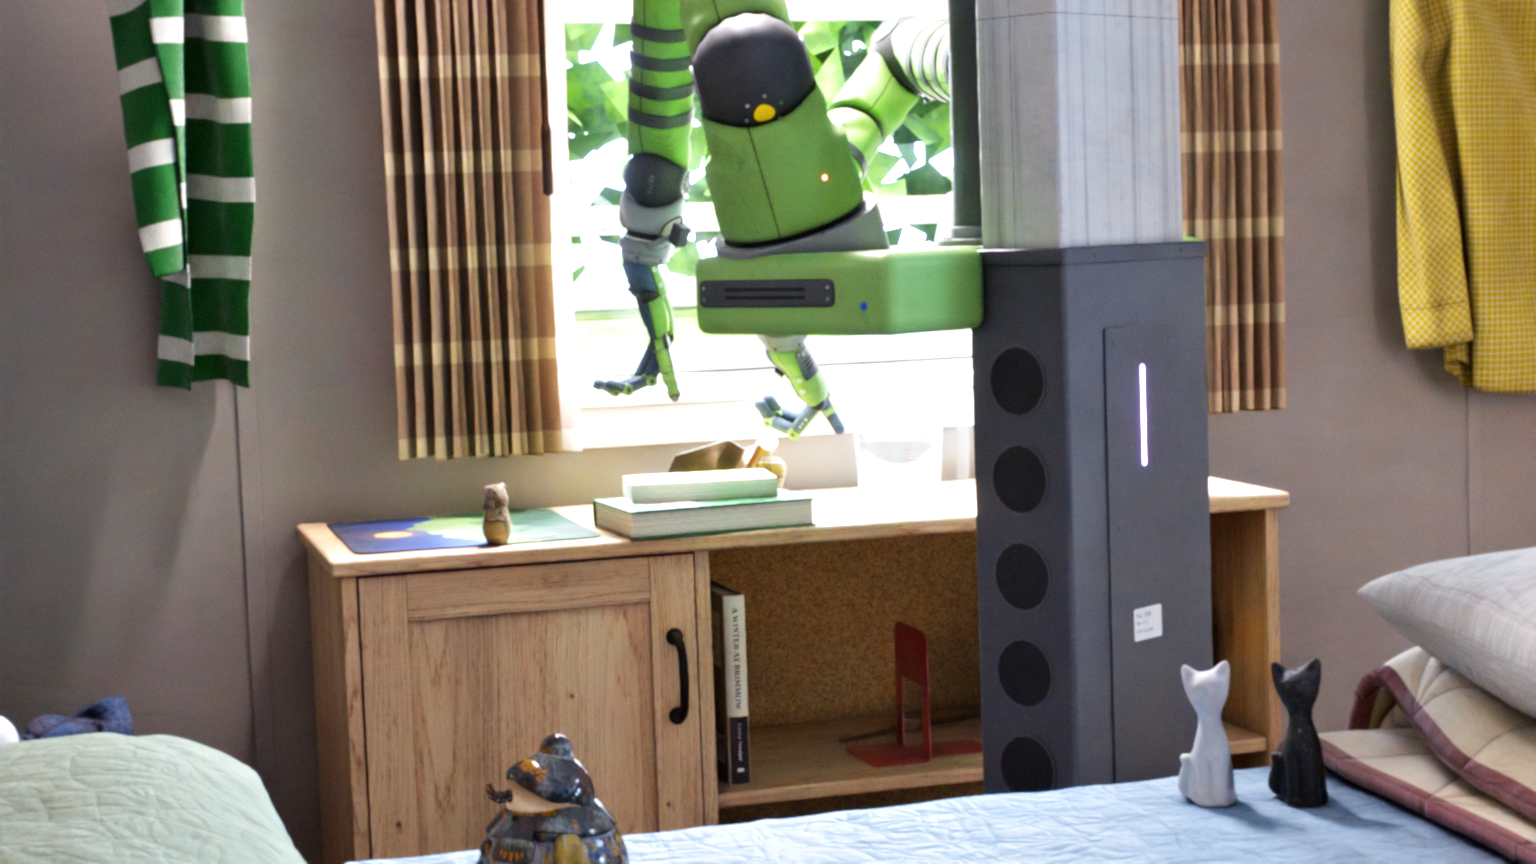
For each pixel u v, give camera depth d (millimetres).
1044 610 2386
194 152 3098
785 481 3378
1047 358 2357
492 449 3180
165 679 3159
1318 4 3557
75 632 3122
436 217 3129
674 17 2805
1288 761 1940
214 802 1520
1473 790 1904
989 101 2399
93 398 3108
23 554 3098
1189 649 2506
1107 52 2399
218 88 3044
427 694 2869
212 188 3096
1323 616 3631
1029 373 2374
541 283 3172
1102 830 1898
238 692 3186
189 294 3032
